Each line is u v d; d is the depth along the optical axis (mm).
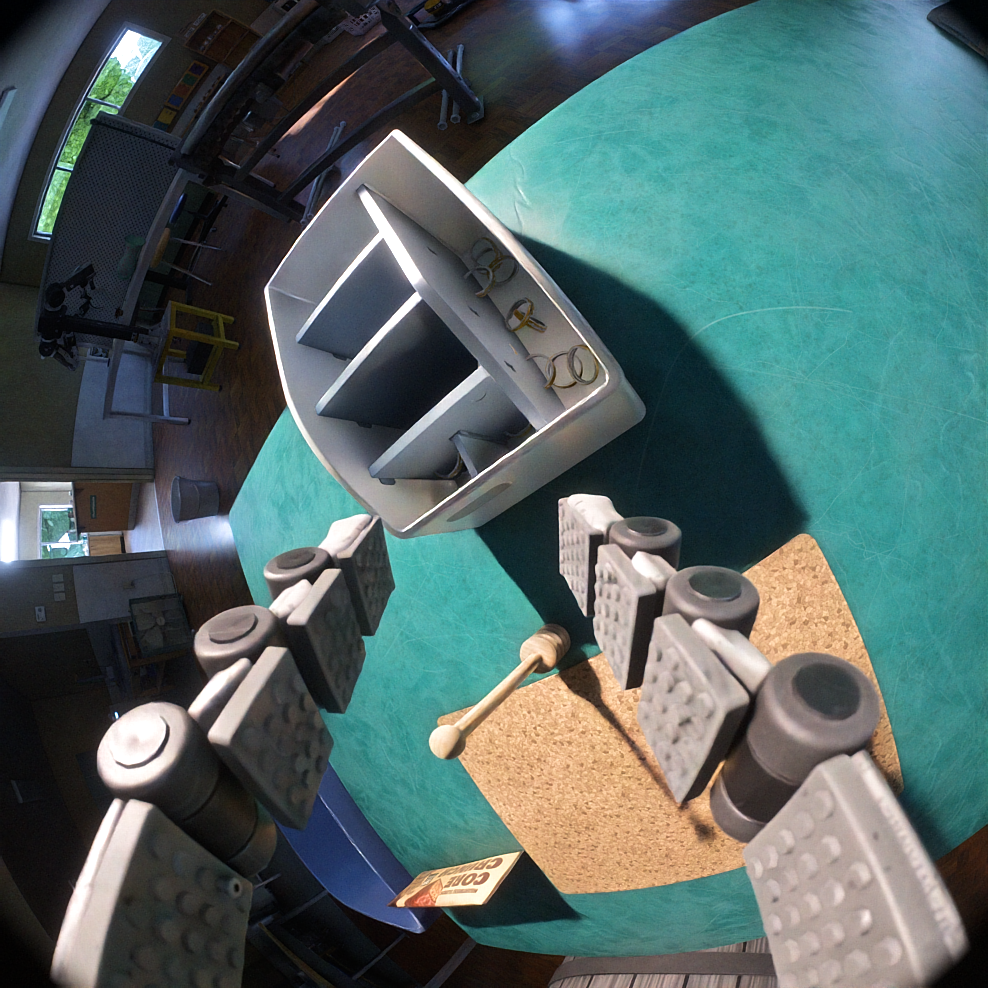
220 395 1887
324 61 1955
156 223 1057
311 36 475
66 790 1730
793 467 139
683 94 144
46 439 1980
